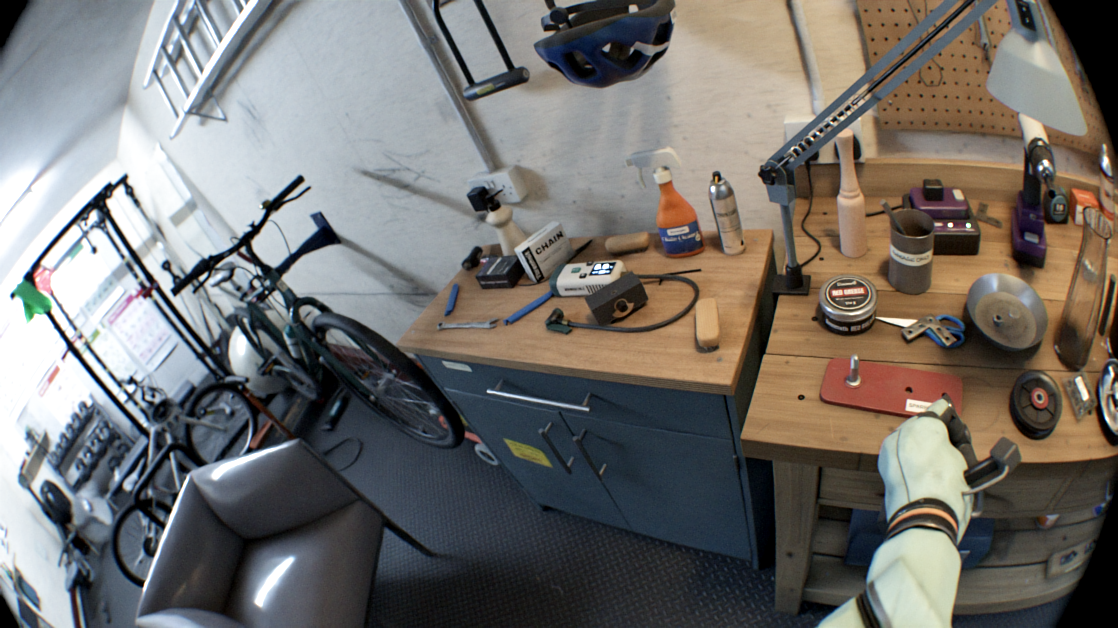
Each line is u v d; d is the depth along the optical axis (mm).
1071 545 394
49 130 1384
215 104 1663
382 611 1510
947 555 174
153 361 3817
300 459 1251
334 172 1589
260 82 1418
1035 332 364
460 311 1131
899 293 555
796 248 725
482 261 1217
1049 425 277
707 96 812
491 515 1691
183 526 1210
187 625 836
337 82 1252
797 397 528
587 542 1454
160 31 1473
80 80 1315
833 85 660
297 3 1076
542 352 889
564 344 880
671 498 1052
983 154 544
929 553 180
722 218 818
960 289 497
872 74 348
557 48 576
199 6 1051
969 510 228
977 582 593
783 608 977
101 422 3102
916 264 509
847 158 560
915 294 538
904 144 647
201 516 1279
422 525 1776
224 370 2877
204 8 1061
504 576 1468
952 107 521
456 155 1252
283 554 1234
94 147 2409
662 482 1015
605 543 1425
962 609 606
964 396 398
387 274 1907
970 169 565
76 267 3039
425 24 979
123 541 2607
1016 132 449
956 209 527
